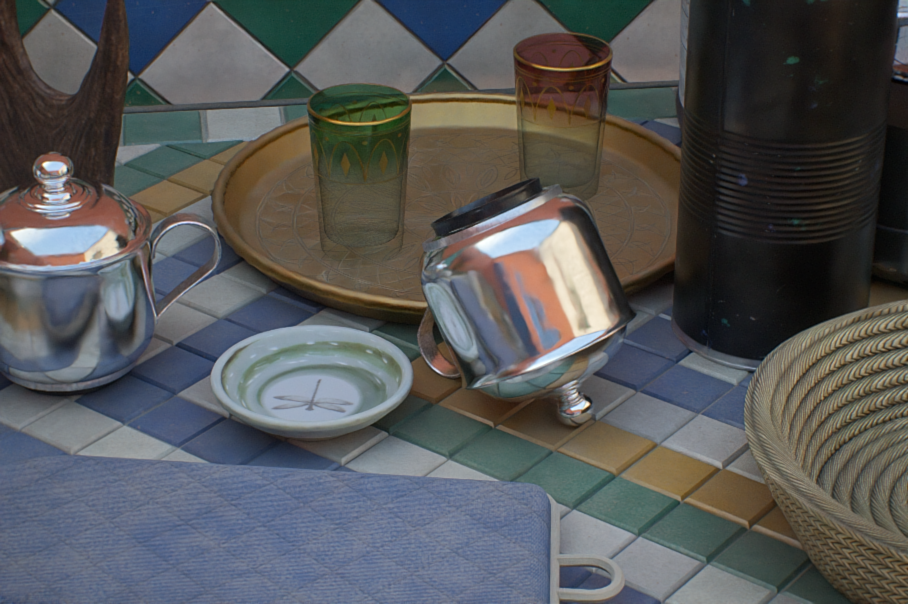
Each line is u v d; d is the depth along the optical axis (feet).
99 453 3.511
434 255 3.479
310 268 4.035
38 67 4.783
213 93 4.862
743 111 3.540
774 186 3.577
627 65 4.959
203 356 3.783
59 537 3.174
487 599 3.047
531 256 3.411
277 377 3.652
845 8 3.443
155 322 3.690
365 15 4.827
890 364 3.529
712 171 3.624
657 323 3.877
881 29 3.507
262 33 4.813
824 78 3.490
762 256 3.637
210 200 4.299
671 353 3.785
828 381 3.459
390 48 4.870
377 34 4.851
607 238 4.144
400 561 3.125
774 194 3.583
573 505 3.388
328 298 3.861
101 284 3.533
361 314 3.877
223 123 4.620
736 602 3.167
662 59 4.963
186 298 3.952
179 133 4.577
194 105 4.699
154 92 4.853
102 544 3.159
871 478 3.385
